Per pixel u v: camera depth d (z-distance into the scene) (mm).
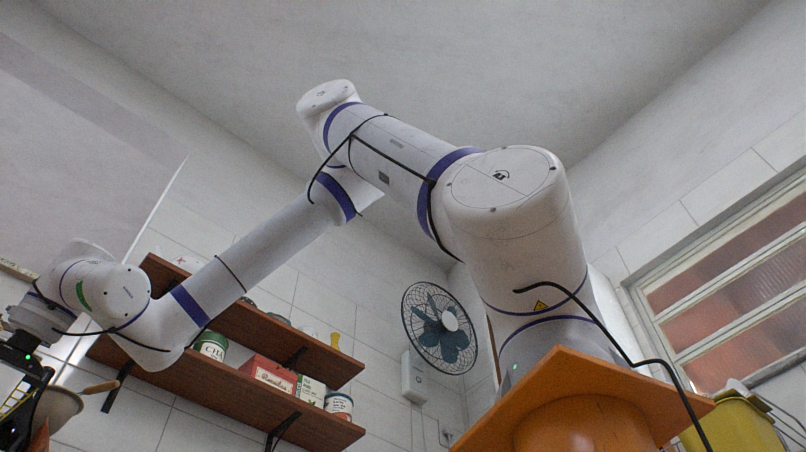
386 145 946
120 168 2778
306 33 2397
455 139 2714
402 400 2248
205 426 1605
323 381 2001
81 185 2833
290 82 2527
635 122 2611
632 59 2488
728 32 2422
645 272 2134
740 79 2239
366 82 2533
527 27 2397
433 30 2398
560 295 732
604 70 2516
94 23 2355
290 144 2715
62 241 3046
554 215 668
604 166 2616
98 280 964
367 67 2492
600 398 637
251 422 1689
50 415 1196
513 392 642
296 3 2322
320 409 1682
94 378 1480
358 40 2419
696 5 2352
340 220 1253
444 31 2402
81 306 1001
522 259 686
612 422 612
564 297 737
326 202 1228
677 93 2490
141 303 1013
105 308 962
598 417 616
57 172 2786
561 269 711
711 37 2434
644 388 637
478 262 719
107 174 2797
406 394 2251
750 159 1991
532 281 708
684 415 670
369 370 2233
